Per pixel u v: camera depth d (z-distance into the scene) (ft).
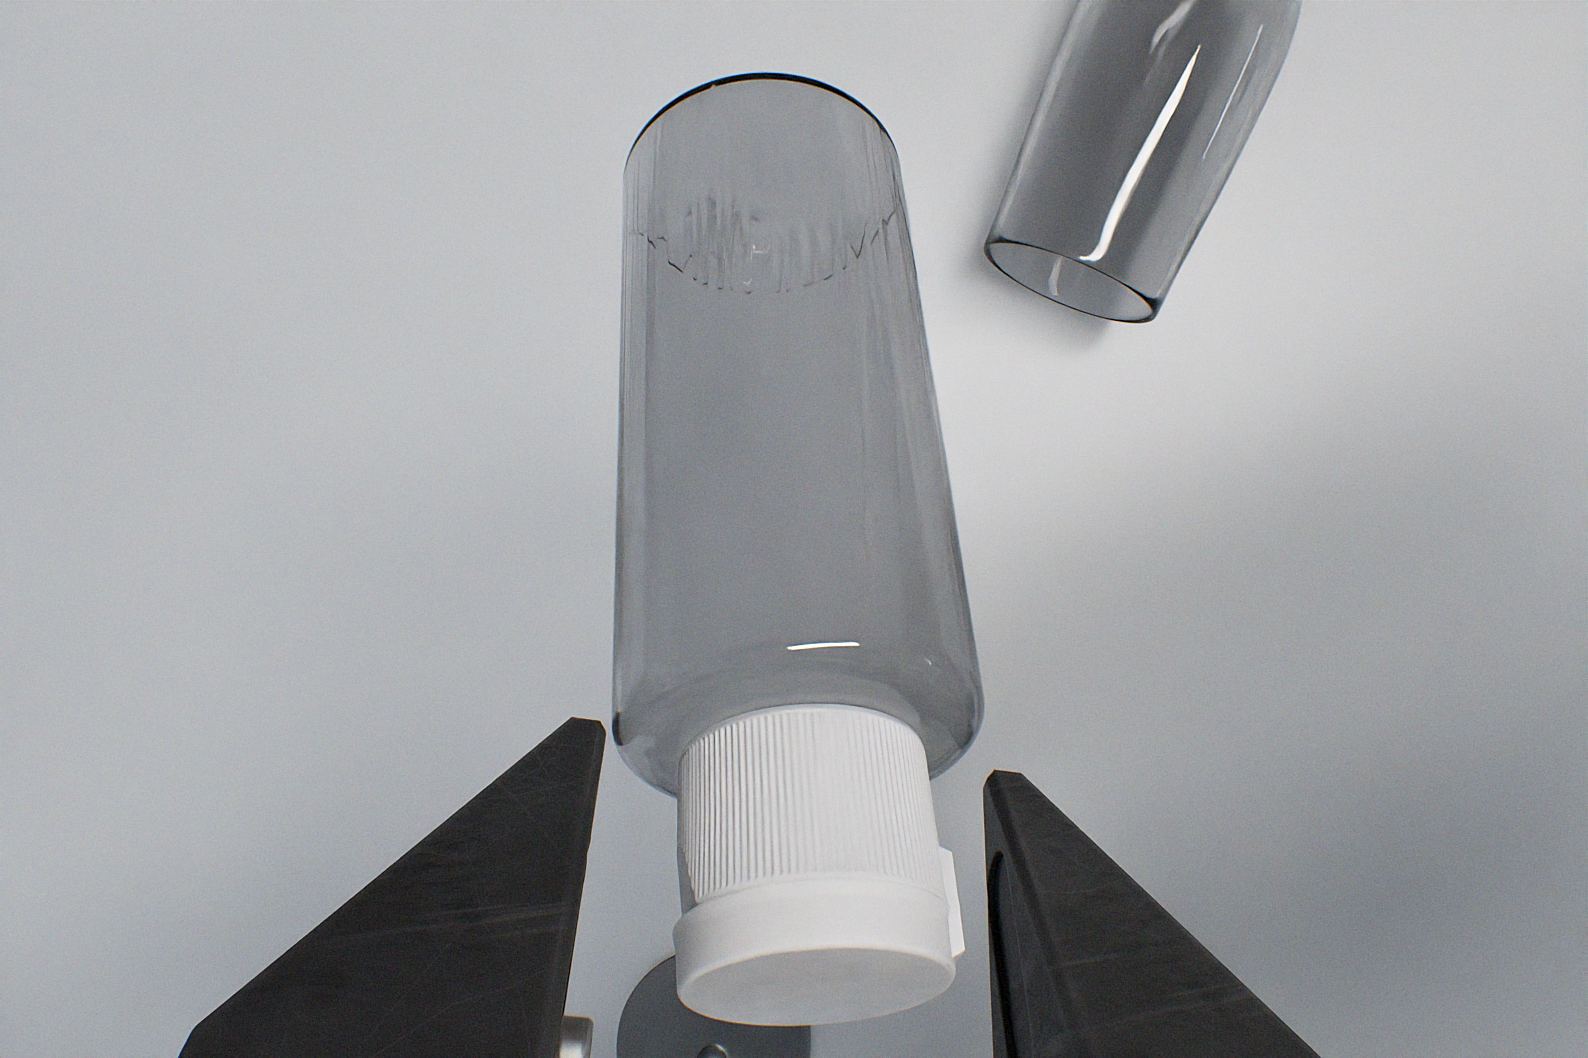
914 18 1.346
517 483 1.330
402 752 1.323
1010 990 0.442
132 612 1.320
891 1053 1.328
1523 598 1.349
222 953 1.316
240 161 1.329
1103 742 1.338
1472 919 1.343
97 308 1.324
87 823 1.315
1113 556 1.341
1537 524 1.351
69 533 1.320
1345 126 1.353
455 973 0.352
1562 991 1.343
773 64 1.342
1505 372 1.353
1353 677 1.344
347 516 1.326
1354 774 1.343
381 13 1.335
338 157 1.331
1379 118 1.354
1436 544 1.348
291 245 1.329
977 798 1.334
